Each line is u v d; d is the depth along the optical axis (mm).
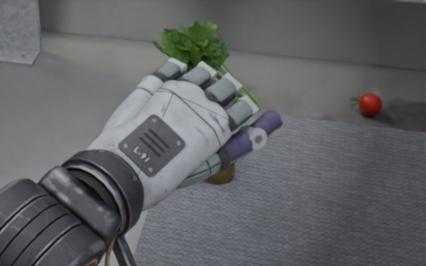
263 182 798
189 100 553
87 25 1088
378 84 955
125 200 498
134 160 523
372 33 971
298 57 1019
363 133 864
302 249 714
